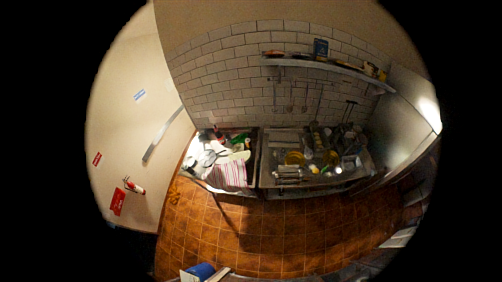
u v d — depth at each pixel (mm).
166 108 1601
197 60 690
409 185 803
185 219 1219
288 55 669
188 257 713
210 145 1209
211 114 1179
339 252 705
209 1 281
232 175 943
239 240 1081
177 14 283
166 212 1224
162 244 714
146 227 652
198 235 1060
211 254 856
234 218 1334
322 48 477
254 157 1069
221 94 986
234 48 649
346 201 1281
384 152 670
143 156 1039
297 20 440
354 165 847
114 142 485
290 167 777
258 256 896
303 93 930
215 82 884
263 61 520
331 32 446
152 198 1058
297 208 1388
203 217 1302
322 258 722
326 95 904
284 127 1251
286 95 967
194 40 536
